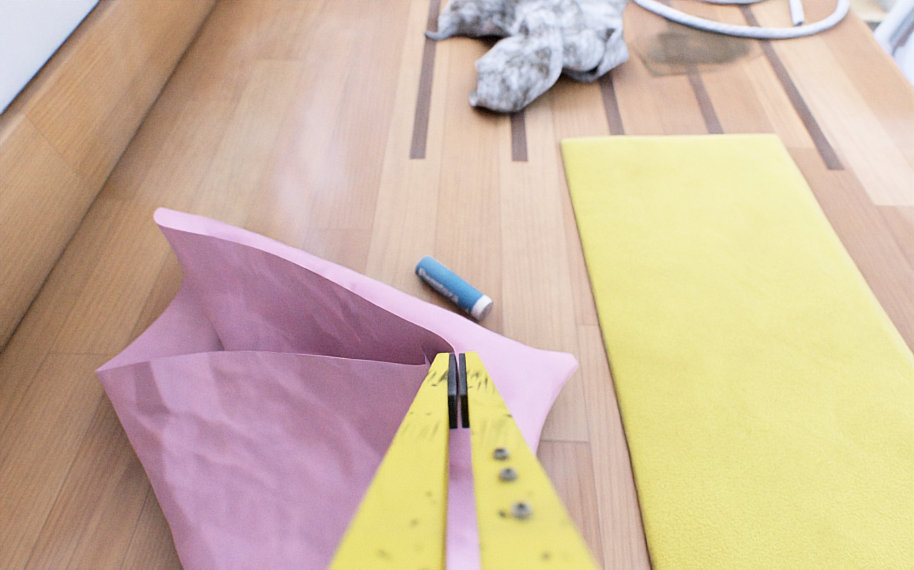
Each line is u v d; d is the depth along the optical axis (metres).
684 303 0.280
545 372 0.221
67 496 0.227
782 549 0.209
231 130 0.372
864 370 0.254
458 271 0.298
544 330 0.275
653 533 0.215
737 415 0.243
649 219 0.315
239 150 0.359
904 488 0.223
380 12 0.468
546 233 0.314
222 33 0.448
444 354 0.142
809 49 0.429
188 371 0.193
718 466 0.230
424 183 0.340
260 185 0.339
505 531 0.061
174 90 0.400
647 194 0.327
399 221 0.320
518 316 0.280
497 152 0.357
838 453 0.233
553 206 0.327
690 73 0.409
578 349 0.268
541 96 0.394
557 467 0.233
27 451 0.239
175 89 0.401
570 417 0.247
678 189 0.330
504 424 0.092
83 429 0.245
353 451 0.183
